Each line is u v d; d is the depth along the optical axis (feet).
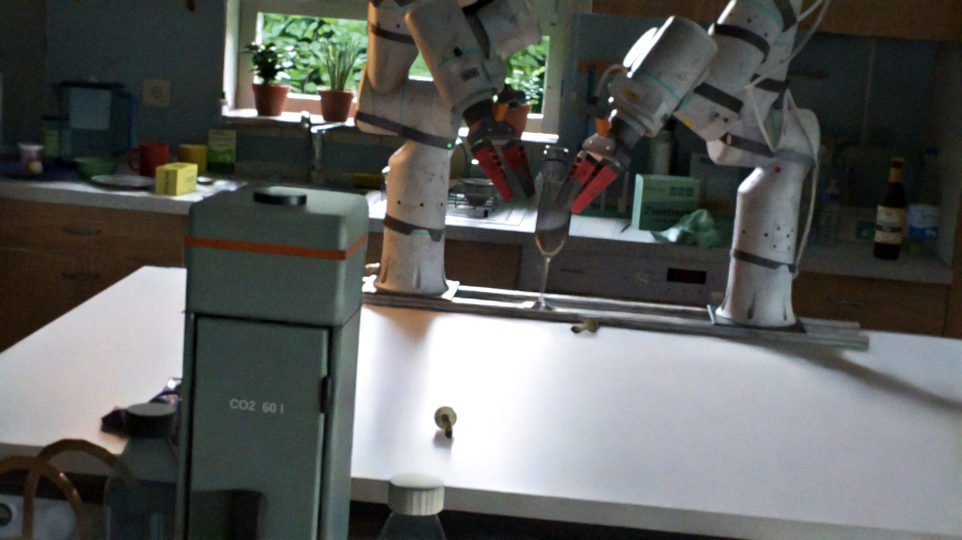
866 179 15.364
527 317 10.675
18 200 14.272
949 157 14.081
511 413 8.289
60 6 15.838
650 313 11.055
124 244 14.247
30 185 14.116
